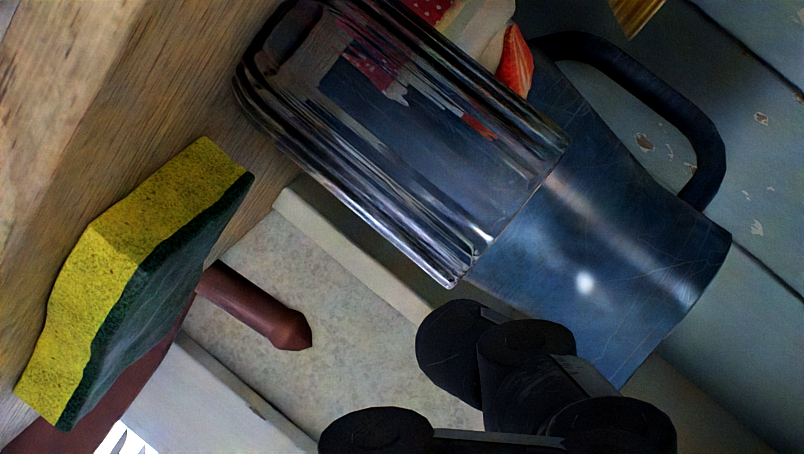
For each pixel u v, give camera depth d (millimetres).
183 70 347
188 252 403
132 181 388
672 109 617
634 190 539
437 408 900
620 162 543
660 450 187
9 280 347
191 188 404
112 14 281
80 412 445
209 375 951
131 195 391
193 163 411
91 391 436
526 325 230
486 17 452
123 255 375
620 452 171
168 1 293
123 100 318
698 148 616
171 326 487
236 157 510
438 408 899
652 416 195
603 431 177
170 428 994
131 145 356
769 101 687
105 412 847
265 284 912
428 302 699
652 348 529
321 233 706
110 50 287
